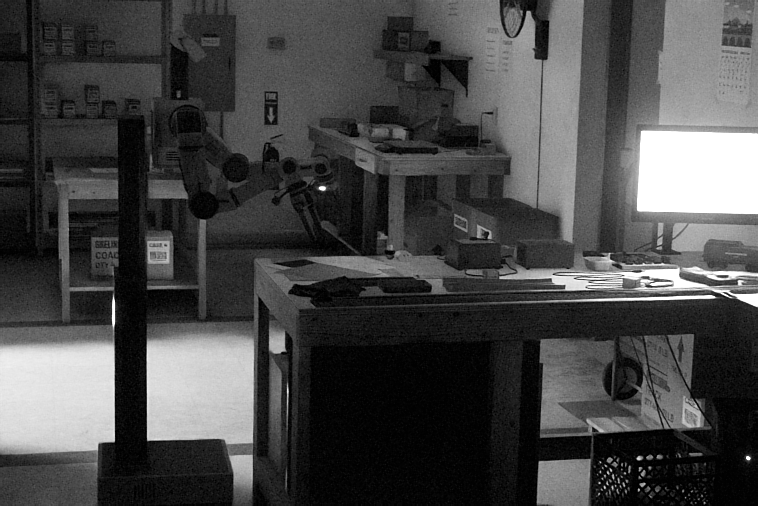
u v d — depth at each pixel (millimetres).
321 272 4472
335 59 10642
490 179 8566
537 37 7967
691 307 4245
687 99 6255
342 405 4535
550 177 7929
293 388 4058
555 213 7862
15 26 10057
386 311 4017
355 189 10213
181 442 4912
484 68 9054
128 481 4536
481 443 4672
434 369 4589
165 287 7930
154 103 4422
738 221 4761
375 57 10634
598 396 6587
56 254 10013
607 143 7533
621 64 7476
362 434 4568
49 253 10047
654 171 4734
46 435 5773
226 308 8334
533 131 8186
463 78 9399
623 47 7463
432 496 4663
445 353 4588
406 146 8500
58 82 10192
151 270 8082
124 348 4563
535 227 7698
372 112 10646
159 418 6053
